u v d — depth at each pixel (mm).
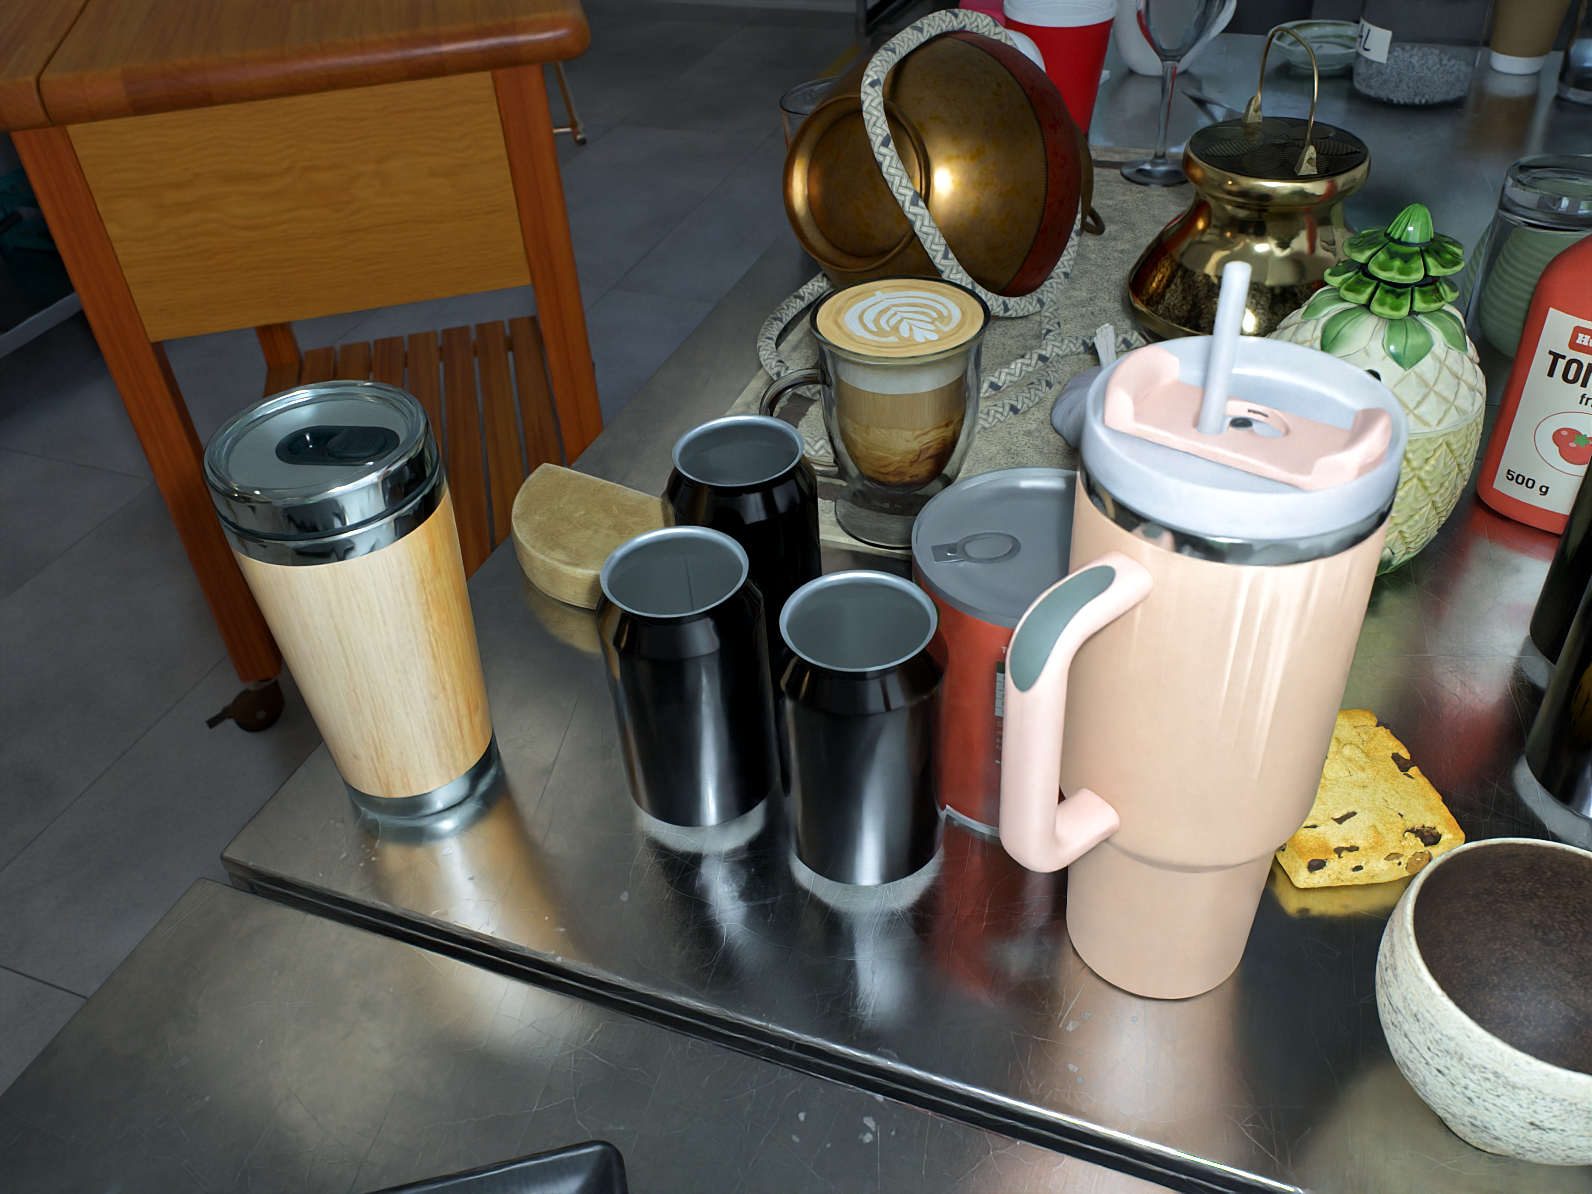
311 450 509
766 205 3239
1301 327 637
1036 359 820
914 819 519
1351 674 625
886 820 512
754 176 3382
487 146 1492
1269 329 716
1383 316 605
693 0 4594
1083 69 1100
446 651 544
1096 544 388
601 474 790
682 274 2974
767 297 954
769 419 603
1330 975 501
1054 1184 446
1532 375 662
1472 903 459
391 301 1574
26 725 1950
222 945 541
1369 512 358
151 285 1501
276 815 594
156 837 1766
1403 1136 452
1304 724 401
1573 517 585
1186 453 383
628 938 532
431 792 579
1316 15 3940
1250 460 369
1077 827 427
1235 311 720
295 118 1430
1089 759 433
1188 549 361
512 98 1463
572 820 582
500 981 520
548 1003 511
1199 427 393
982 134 766
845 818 512
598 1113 475
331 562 490
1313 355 626
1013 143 773
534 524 708
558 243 1572
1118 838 440
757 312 937
